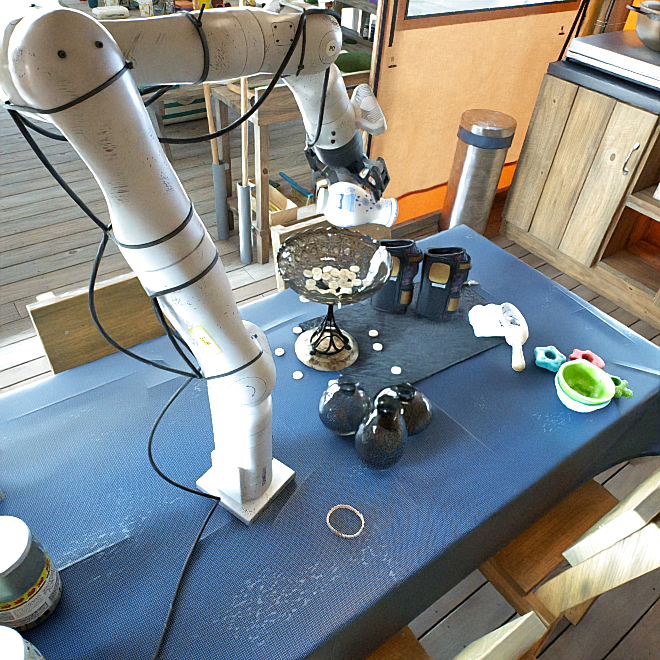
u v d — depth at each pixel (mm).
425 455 1059
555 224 2858
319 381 1183
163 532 906
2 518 735
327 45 658
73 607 811
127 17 3283
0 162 3421
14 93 461
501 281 1509
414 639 1104
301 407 1126
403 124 2693
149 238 561
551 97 2635
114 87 475
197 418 1086
